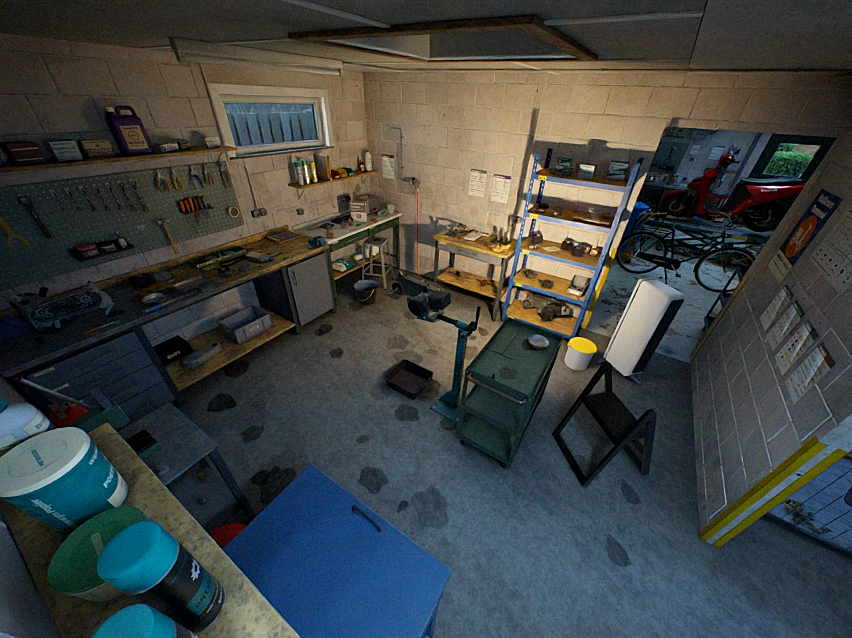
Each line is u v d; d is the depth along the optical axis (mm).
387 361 3376
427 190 4266
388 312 4137
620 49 1523
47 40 1991
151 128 2532
